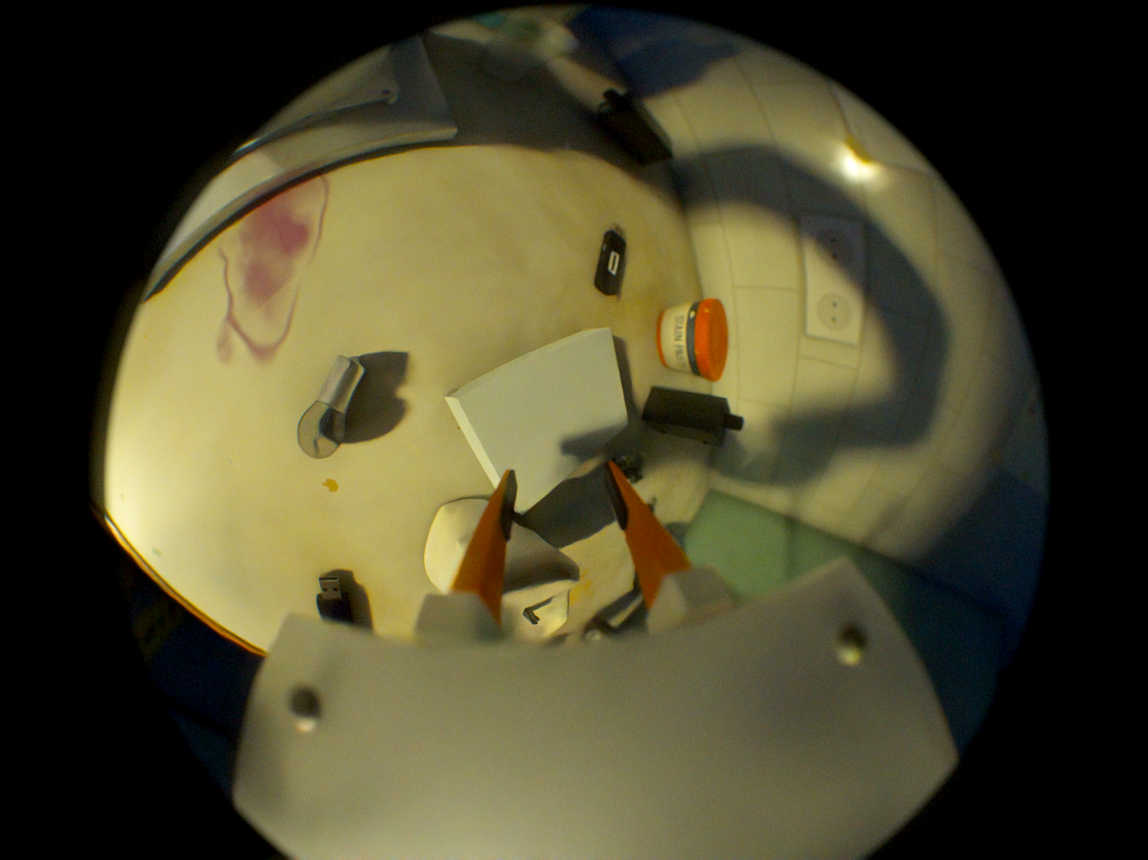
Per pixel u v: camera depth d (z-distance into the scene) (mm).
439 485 131
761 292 231
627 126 73
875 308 118
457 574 55
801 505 420
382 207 50
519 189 88
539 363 125
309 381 65
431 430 119
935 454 122
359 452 93
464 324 111
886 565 265
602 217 136
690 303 204
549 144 76
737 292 256
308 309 52
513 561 103
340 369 66
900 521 222
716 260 239
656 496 351
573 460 168
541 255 122
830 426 278
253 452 50
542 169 87
